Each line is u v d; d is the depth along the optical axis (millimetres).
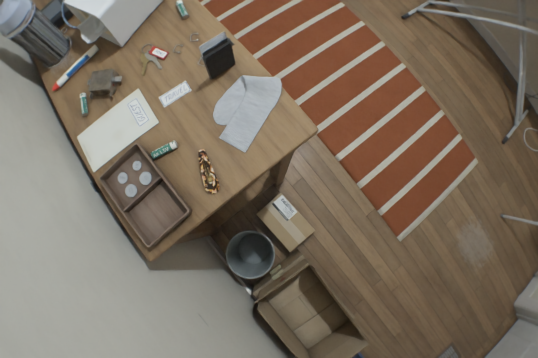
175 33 583
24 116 464
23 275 261
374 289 1318
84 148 563
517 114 1293
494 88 1395
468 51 1413
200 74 574
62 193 459
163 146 550
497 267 1315
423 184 1350
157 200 552
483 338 1283
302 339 1100
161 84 574
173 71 576
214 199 554
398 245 1333
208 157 561
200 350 521
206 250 1138
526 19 921
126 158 554
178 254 822
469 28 1427
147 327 429
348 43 1410
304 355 967
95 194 587
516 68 1335
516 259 1315
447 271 1319
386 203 1345
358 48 1407
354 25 1419
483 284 1309
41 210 370
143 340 393
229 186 556
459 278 1315
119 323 372
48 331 243
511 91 1394
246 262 1328
